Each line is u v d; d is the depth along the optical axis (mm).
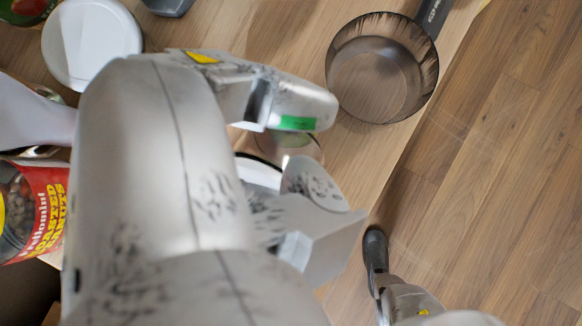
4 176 395
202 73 155
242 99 172
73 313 73
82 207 95
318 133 416
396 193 1280
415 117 411
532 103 1266
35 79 432
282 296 76
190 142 104
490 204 1265
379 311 897
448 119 1278
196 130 109
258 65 183
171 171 97
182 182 97
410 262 1273
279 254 129
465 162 1272
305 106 185
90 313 71
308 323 73
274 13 421
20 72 433
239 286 73
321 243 133
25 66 433
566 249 1251
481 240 1264
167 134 103
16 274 909
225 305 69
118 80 114
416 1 414
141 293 71
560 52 1265
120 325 67
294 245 132
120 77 115
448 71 1281
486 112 1272
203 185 99
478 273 1262
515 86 1270
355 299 1279
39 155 425
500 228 1262
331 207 150
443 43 412
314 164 184
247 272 77
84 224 93
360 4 417
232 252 81
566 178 1256
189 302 68
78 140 113
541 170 1260
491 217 1264
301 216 138
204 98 123
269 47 420
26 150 384
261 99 184
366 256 1255
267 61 420
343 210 150
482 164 1269
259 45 421
